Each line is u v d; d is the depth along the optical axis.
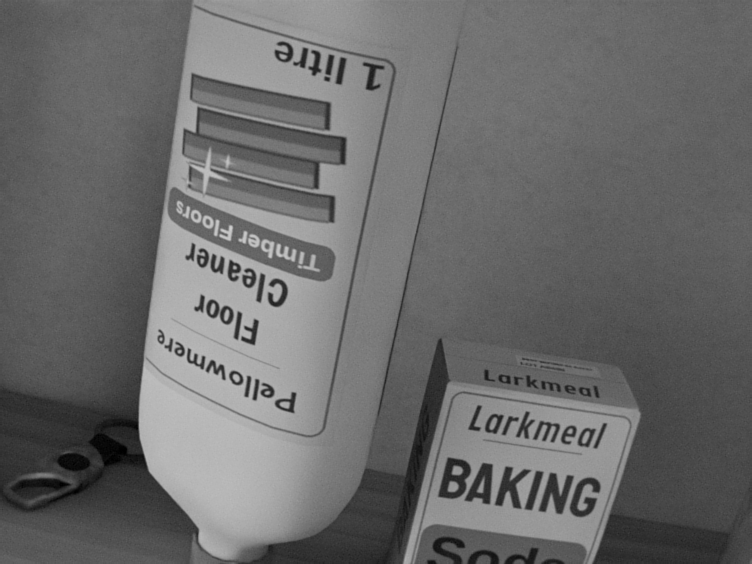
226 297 0.406
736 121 0.516
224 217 0.399
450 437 0.443
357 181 0.377
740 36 0.502
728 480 0.581
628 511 0.591
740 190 0.527
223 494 0.430
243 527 0.434
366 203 0.381
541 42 0.511
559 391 0.445
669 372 0.562
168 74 0.528
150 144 0.541
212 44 0.387
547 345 0.562
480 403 0.439
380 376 0.427
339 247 0.385
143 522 0.507
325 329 0.395
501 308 0.557
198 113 0.397
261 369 0.406
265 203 0.389
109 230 0.557
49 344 0.581
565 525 0.459
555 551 0.464
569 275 0.548
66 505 0.506
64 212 0.555
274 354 0.403
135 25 0.521
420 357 0.569
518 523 0.458
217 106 0.391
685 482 0.583
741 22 0.500
